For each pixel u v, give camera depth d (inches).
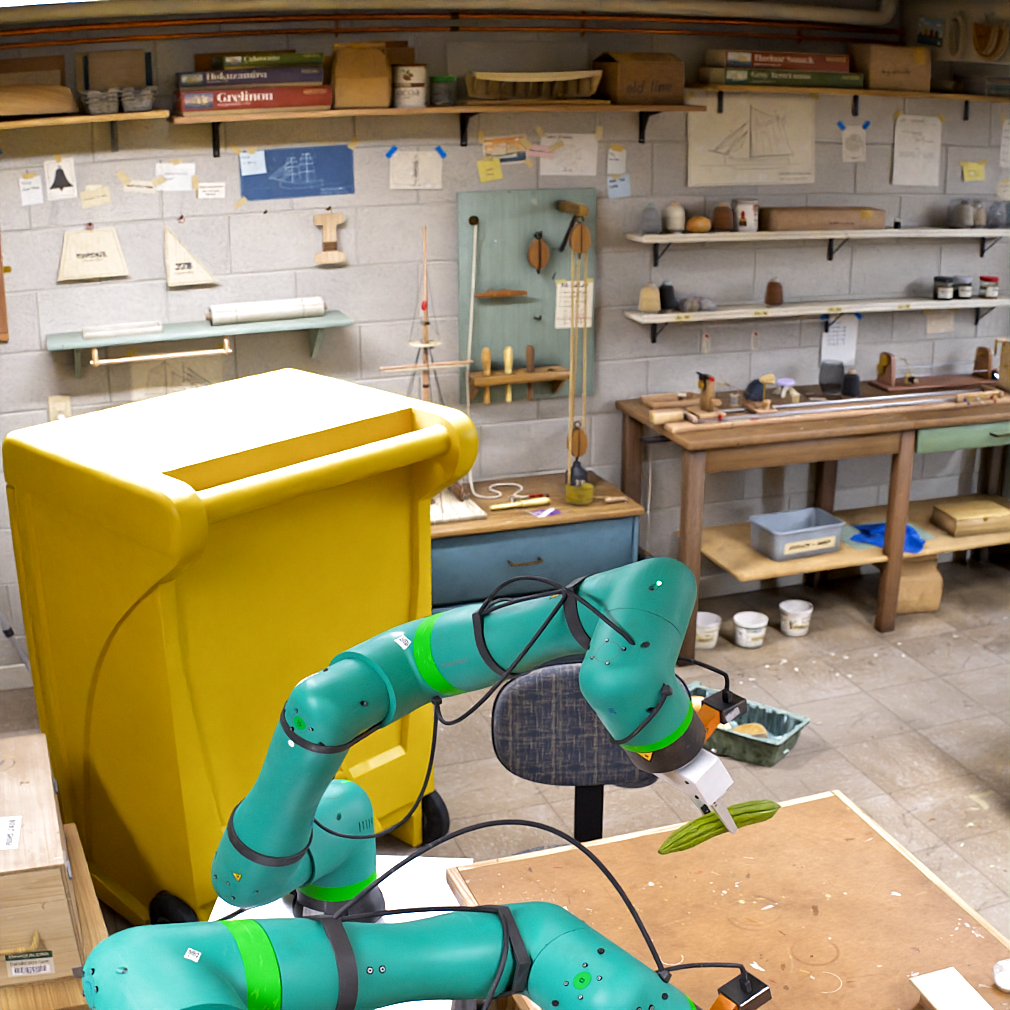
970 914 83.07
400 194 171.96
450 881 88.73
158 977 44.45
